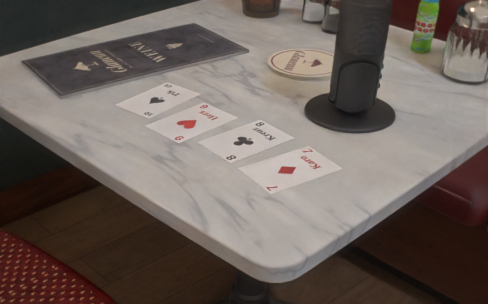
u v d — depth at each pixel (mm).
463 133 744
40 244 1543
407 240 1303
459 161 716
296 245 565
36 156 1568
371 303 1390
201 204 616
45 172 1617
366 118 759
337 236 578
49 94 814
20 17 1326
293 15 1087
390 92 834
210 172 664
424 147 714
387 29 686
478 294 1224
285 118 767
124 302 1381
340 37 696
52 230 1592
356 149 708
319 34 1011
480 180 1105
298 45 968
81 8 1421
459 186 1100
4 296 838
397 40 998
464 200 1088
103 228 1606
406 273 1355
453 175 1120
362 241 1411
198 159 685
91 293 846
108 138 720
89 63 887
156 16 1074
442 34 1471
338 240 580
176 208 610
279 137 727
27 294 841
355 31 678
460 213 1110
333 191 638
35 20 1356
